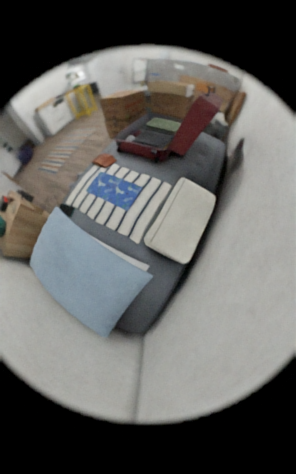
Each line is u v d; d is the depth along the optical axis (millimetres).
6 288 251
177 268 616
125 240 653
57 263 397
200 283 438
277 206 169
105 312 379
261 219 231
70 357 217
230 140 802
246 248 263
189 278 580
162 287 601
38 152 1306
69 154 1159
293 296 59
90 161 1100
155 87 499
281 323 53
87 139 1206
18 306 246
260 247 205
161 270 618
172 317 475
